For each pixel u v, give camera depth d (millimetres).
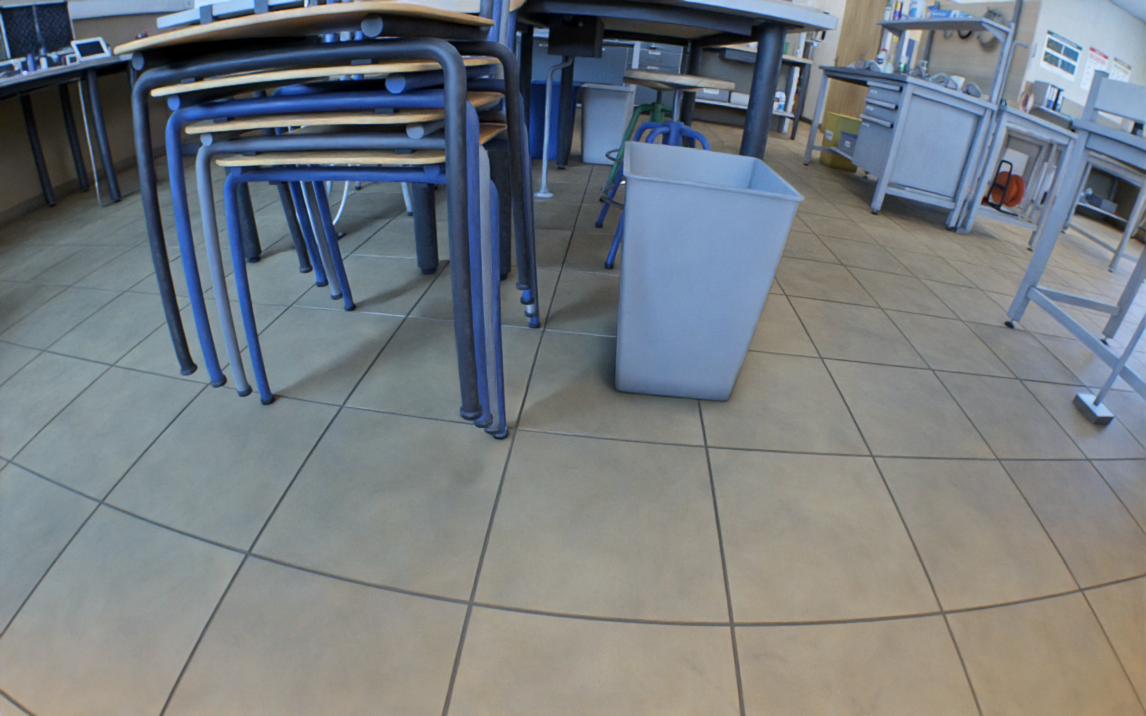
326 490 668
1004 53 1855
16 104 1483
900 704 456
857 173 3545
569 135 2551
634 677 495
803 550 659
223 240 1432
